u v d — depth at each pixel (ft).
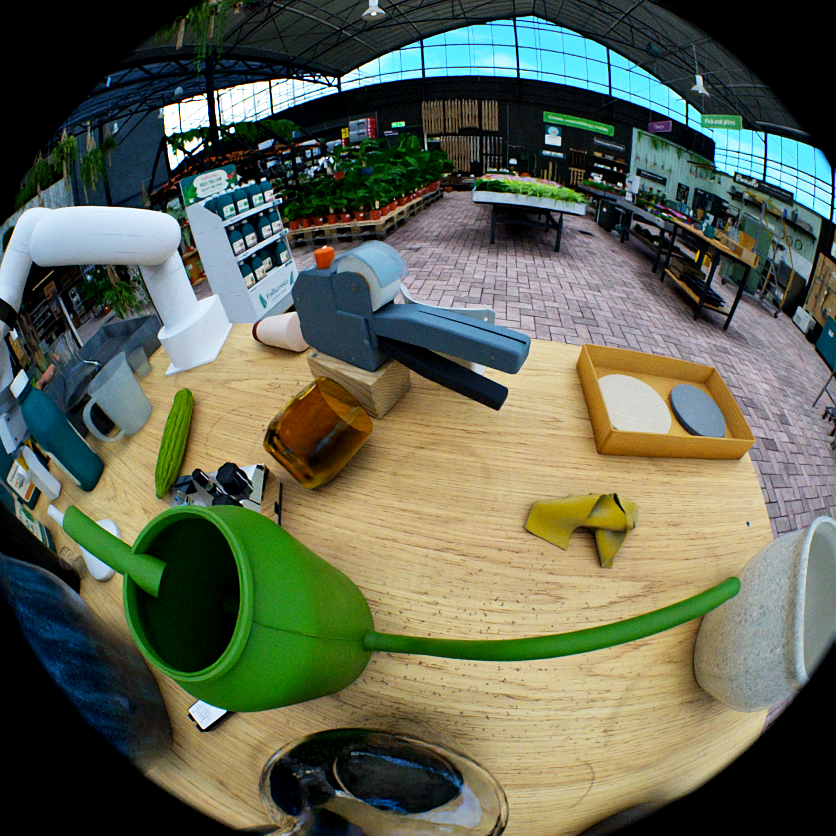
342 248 11.950
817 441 3.350
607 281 8.902
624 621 0.209
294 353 1.434
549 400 1.135
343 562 0.743
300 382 1.273
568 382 1.203
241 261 5.388
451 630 0.610
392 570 0.729
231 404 1.199
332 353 1.060
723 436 0.899
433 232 12.930
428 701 0.475
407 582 0.705
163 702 0.292
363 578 0.712
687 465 0.867
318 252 0.806
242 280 5.515
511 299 7.649
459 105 19.462
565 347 1.377
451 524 0.818
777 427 4.021
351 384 1.038
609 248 12.207
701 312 7.864
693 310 7.888
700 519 0.710
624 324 6.845
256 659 0.243
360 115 21.514
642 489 0.832
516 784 0.259
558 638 0.232
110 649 0.243
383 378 1.017
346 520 0.834
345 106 20.895
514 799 0.215
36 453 0.766
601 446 0.922
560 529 0.763
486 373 1.257
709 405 1.007
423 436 1.043
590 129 18.202
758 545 0.560
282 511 0.849
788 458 3.372
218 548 0.529
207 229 4.589
